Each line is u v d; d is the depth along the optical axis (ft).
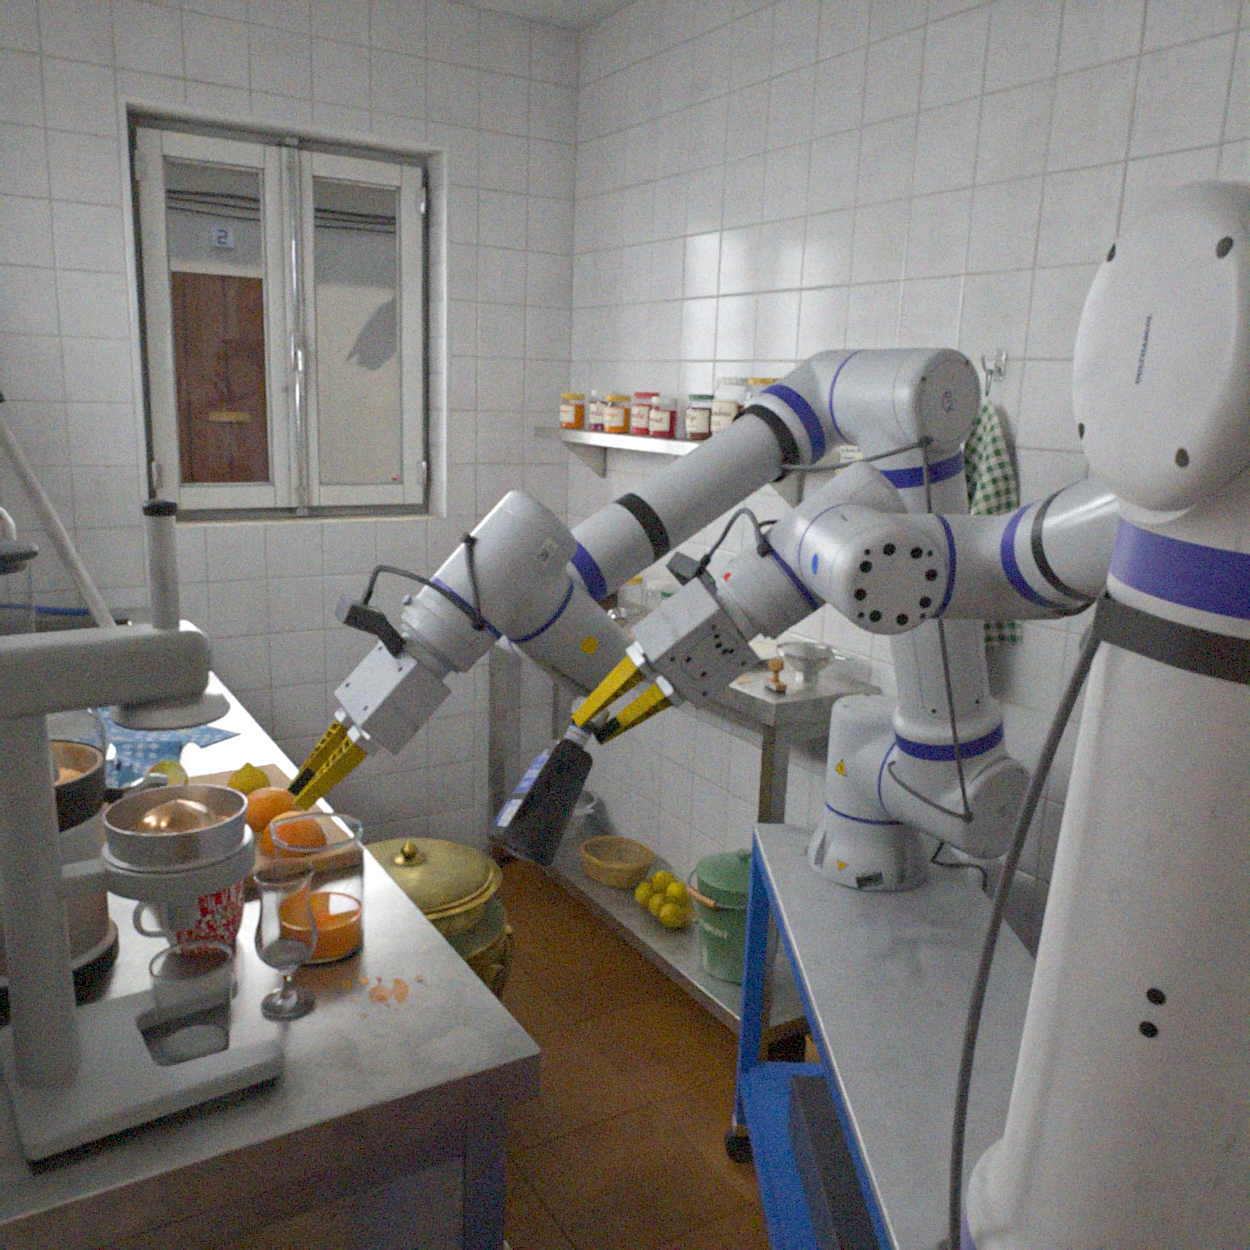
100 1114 2.738
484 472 10.411
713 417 8.090
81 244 8.291
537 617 3.861
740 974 8.002
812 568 3.374
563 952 9.534
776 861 6.069
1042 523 2.900
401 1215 3.111
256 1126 2.831
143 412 9.166
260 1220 2.867
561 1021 8.497
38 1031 2.803
